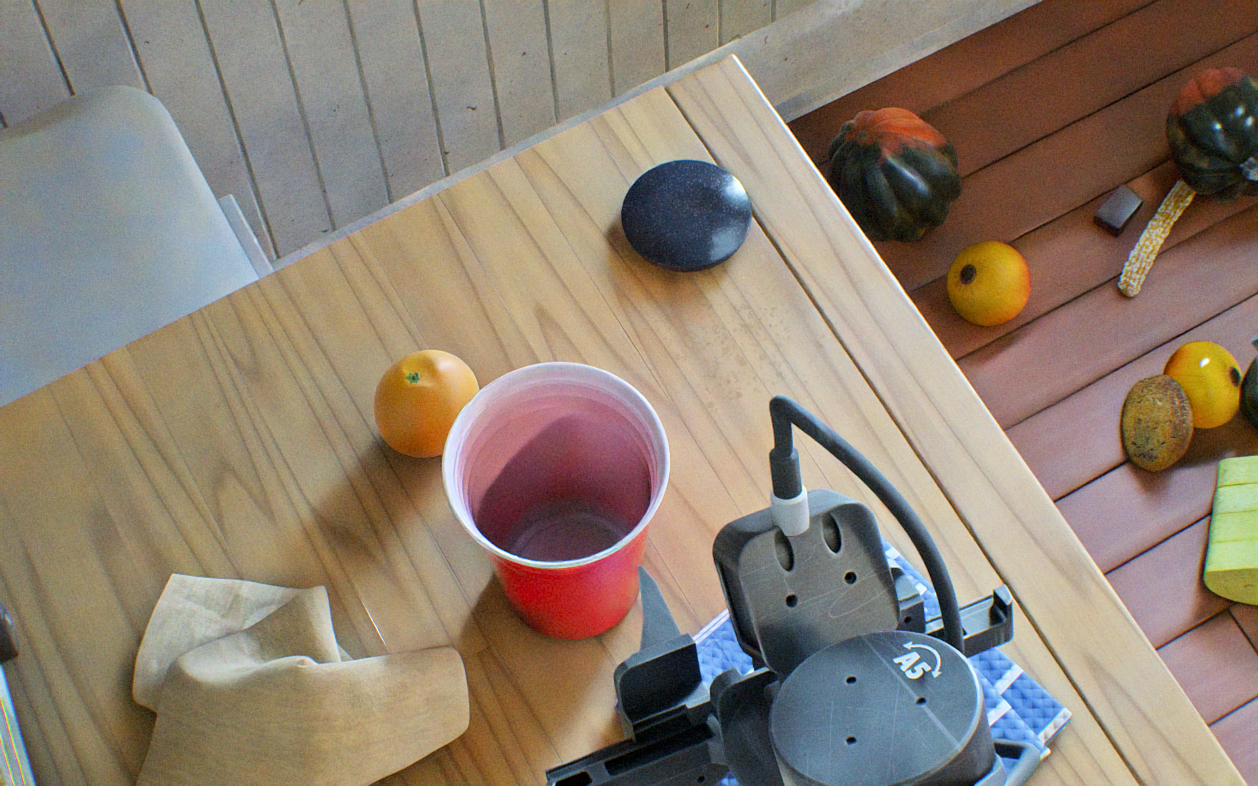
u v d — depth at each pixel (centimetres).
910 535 69.4
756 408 111.8
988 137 227.3
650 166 118.3
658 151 118.7
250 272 157.6
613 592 102.3
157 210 158.4
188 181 160.0
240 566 109.0
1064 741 103.4
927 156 212.8
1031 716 103.1
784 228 116.3
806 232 116.2
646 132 119.3
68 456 112.1
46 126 162.4
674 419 111.7
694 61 216.3
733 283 115.0
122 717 105.8
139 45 175.2
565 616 103.2
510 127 210.1
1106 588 106.7
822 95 228.8
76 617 108.2
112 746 105.1
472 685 105.9
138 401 113.3
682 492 109.9
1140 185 224.1
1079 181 224.6
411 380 107.5
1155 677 104.6
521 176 118.4
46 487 111.4
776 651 70.9
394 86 196.2
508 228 117.0
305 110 192.6
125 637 107.6
